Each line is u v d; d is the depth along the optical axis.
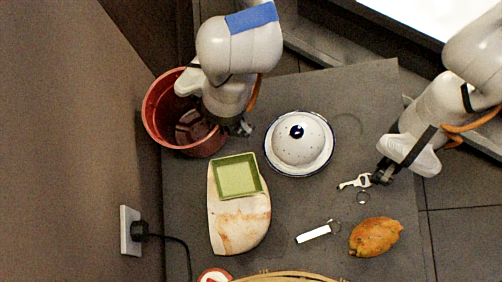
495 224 1.370
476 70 0.598
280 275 0.625
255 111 1.096
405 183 0.979
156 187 1.127
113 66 0.933
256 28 0.609
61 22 0.740
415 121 0.728
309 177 1.038
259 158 1.077
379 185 0.993
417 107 0.719
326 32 1.448
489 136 1.275
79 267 0.724
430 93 0.685
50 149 0.673
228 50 0.614
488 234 1.371
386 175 0.822
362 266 0.979
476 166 1.407
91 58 0.836
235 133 0.898
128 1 1.061
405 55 1.303
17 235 0.580
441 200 1.421
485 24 0.576
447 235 1.401
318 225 1.017
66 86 0.737
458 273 1.378
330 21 1.396
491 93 0.604
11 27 0.608
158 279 1.080
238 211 0.978
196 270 1.080
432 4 1.016
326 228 0.999
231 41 0.611
